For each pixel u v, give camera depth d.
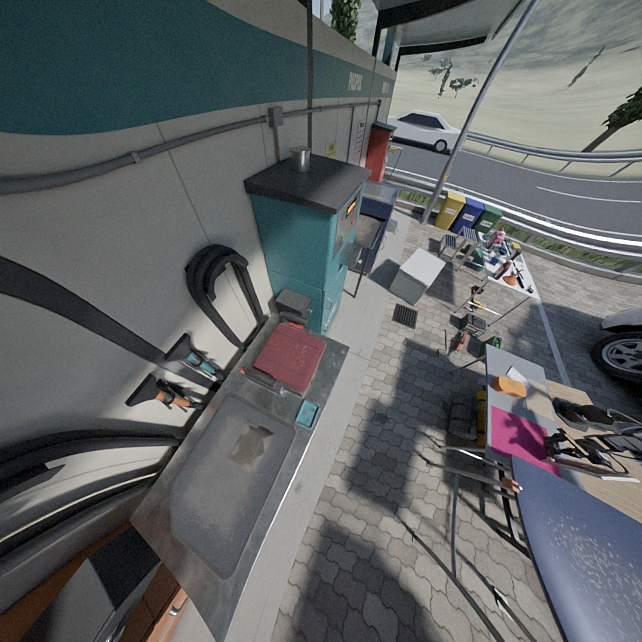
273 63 0.656
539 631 0.970
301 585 0.987
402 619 0.940
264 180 0.832
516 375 1.231
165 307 0.704
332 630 0.915
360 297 2.425
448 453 1.433
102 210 0.412
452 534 0.932
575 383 1.768
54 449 0.417
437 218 3.477
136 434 0.681
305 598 0.962
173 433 0.974
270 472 0.782
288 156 1.034
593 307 2.472
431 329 2.172
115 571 0.581
